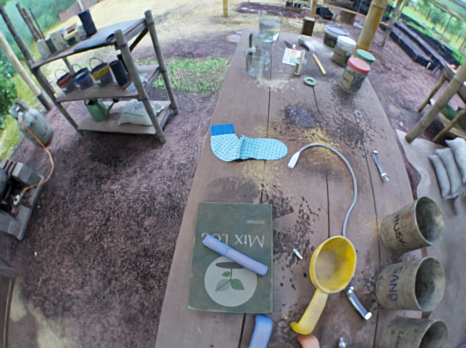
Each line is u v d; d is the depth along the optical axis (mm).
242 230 356
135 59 2229
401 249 294
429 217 281
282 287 314
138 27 871
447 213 1083
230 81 611
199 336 270
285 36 828
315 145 468
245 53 717
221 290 302
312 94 577
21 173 1082
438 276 202
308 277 320
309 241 355
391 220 328
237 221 365
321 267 324
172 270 333
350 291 282
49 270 953
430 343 154
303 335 252
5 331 555
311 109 540
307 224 372
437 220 258
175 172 1359
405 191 397
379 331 242
